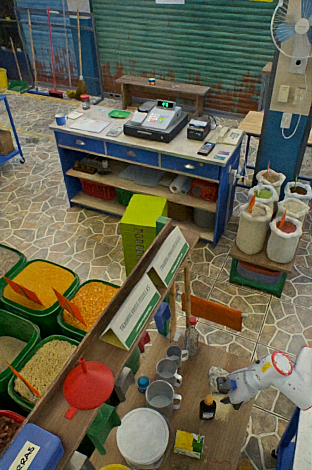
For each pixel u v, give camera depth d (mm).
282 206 2803
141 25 5333
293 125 2981
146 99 5996
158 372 1591
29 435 751
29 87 6628
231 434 1424
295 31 2391
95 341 985
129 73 5863
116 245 3412
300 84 2777
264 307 2854
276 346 2595
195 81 5493
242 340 2635
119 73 5938
